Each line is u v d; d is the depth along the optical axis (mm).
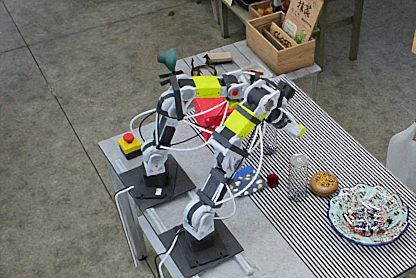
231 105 1862
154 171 1944
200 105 2156
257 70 2670
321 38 3545
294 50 2594
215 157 1695
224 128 1653
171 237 1860
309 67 2701
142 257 2686
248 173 2077
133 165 2114
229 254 1820
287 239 1899
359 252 1871
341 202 1935
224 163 1676
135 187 2004
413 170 2397
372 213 1918
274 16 2775
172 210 1973
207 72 2655
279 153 2176
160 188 1991
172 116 1804
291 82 2476
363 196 2038
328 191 1999
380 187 1972
